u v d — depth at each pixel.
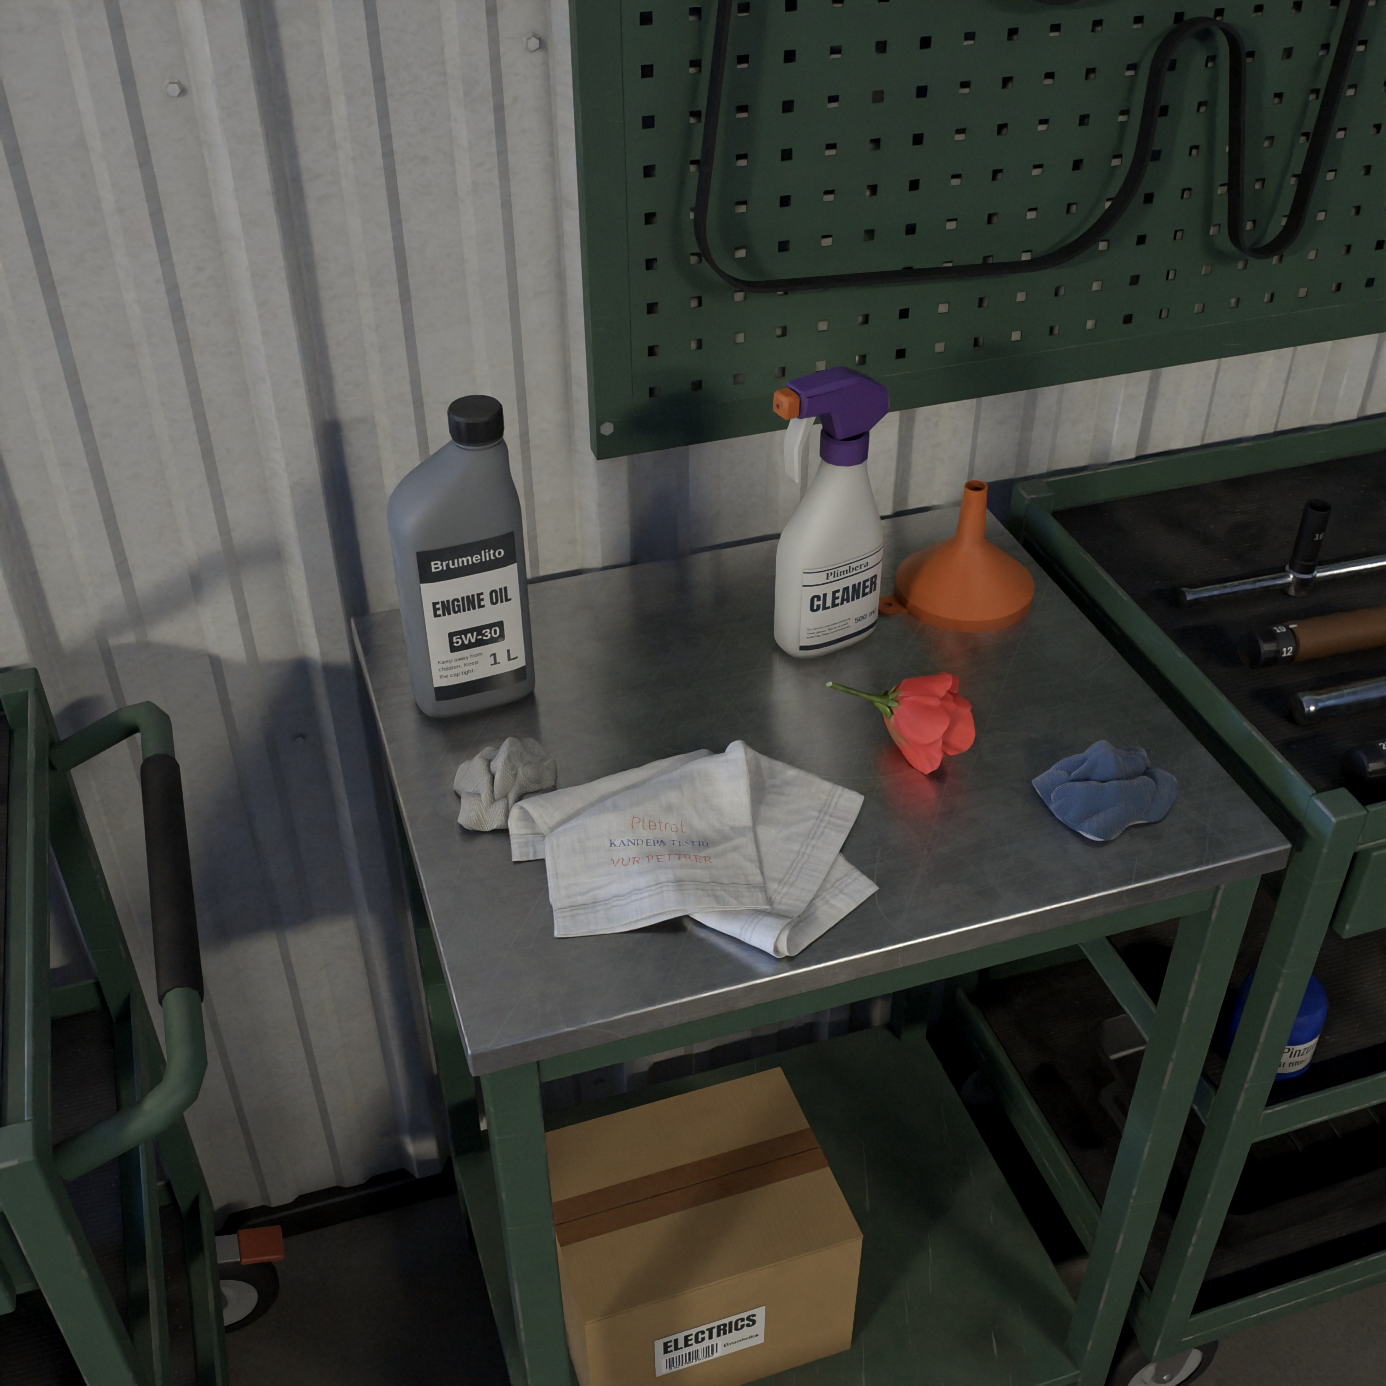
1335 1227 1.670
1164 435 1.602
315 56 1.139
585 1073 1.918
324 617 1.399
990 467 1.557
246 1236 1.737
